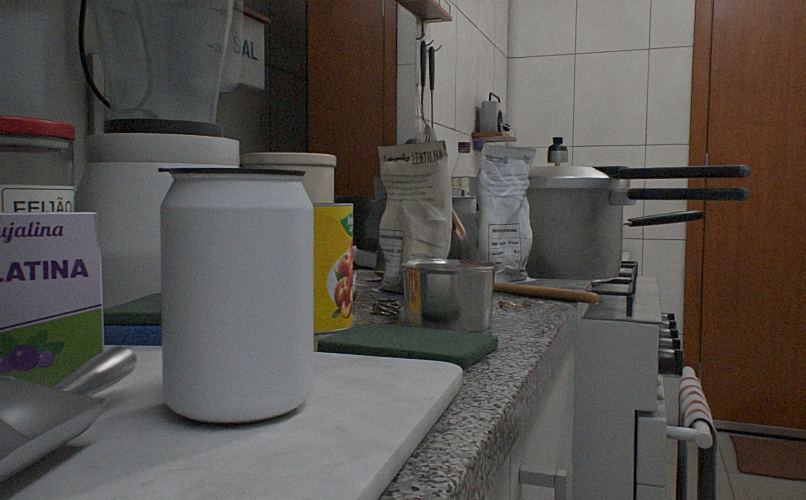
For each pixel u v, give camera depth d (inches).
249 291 11.09
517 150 33.92
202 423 11.64
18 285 13.28
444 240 28.18
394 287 30.01
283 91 48.58
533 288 29.15
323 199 35.45
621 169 39.23
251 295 11.10
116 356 12.32
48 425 10.62
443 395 13.50
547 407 26.22
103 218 22.53
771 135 111.05
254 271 11.09
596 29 118.61
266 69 46.39
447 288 21.29
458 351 17.48
